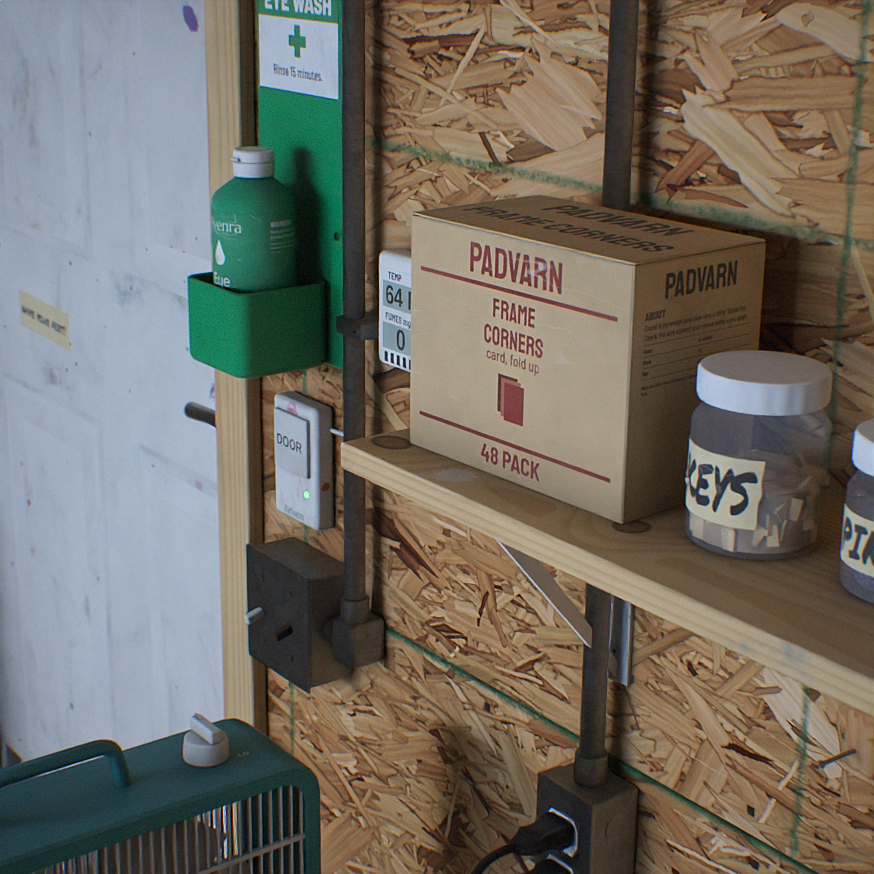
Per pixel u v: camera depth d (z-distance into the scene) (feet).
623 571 2.976
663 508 3.247
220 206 4.544
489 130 4.042
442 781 4.690
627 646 3.947
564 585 4.114
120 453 6.829
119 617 7.111
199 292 4.652
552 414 3.270
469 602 4.441
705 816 3.854
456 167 4.167
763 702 3.643
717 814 3.821
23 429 7.549
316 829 4.212
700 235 3.282
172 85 5.952
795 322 3.387
